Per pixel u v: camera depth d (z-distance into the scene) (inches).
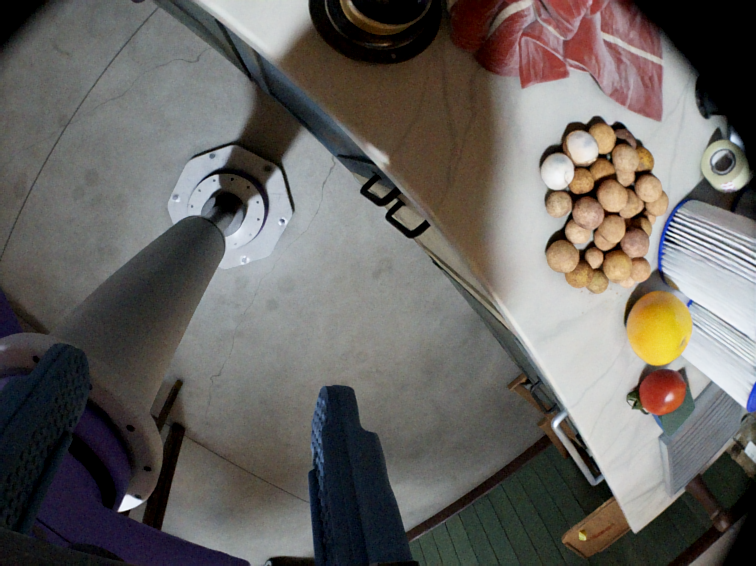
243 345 51.23
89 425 7.42
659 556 38.08
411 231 18.30
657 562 37.74
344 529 3.15
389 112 8.48
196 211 37.59
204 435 58.44
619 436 16.95
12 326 8.01
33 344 7.00
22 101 29.94
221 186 36.69
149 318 12.44
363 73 7.90
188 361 51.38
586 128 8.91
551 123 8.83
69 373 4.14
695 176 9.84
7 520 2.54
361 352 54.10
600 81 7.31
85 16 26.69
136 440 8.49
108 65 30.81
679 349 10.42
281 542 76.79
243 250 42.99
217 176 36.10
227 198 35.34
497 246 10.65
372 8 5.92
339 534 3.12
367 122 8.56
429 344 54.90
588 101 8.46
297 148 39.60
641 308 11.30
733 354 10.19
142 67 31.85
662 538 39.49
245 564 8.26
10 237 38.14
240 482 64.97
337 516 3.29
